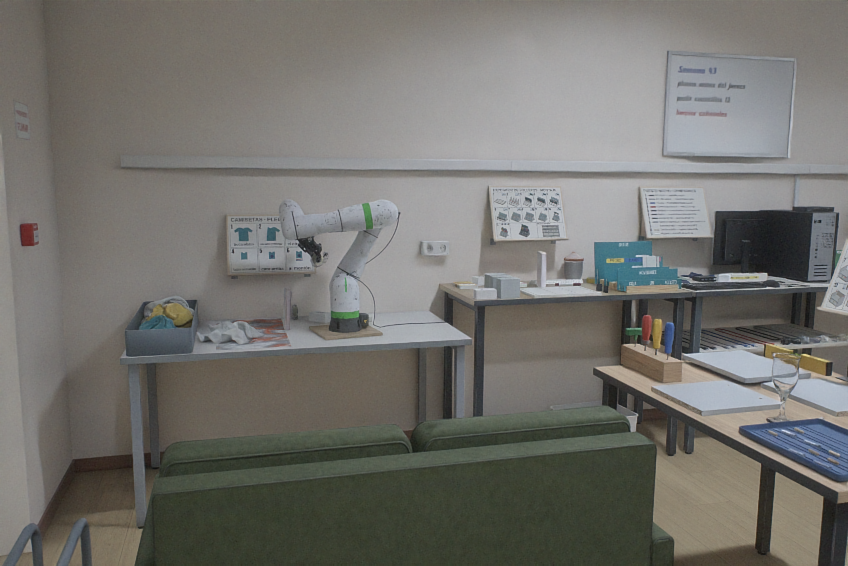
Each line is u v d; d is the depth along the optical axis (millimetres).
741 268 4336
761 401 2178
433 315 3888
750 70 4362
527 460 1731
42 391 3104
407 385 4065
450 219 4000
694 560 2839
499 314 4155
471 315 4110
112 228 3548
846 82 4570
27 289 2923
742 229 4317
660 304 4429
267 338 3298
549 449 1767
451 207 3992
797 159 4550
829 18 4473
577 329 4301
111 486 3489
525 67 3996
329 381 3943
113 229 3550
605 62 4118
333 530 1624
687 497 3405
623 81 4163
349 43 3728
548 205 4088
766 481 2834
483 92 3952
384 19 3759
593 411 1913
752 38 4348
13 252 2748
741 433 1930
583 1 4034
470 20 3879
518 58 3979
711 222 4446
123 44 3451
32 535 1632
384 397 4039
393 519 1659
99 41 3422
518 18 3948
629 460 1808
